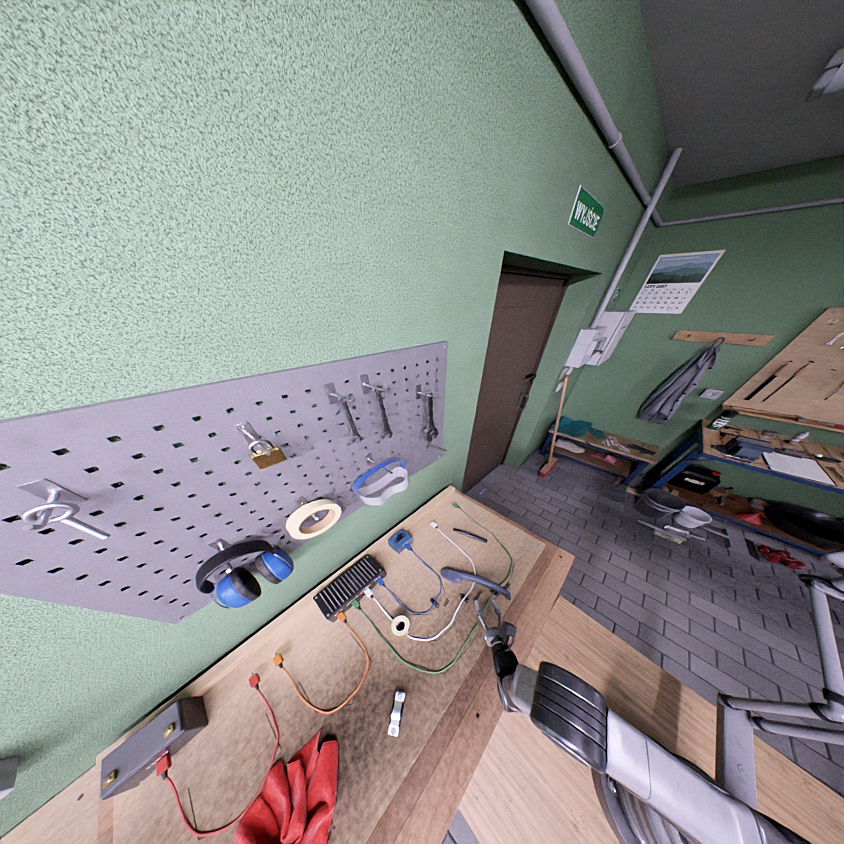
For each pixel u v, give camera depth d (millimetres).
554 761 522
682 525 1817
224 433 347
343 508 672
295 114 254
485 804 478
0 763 368
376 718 532
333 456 523
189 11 190
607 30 481
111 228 213
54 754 431
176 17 187
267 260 297
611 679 633
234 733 515
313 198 298
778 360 1451
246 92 226
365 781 463
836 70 613
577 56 432
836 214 1126
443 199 418
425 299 501
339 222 329
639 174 929
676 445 2045
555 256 793
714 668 1122
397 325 485
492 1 324
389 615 705
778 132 906
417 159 357
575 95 508
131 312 244
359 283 389
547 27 377
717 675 1101
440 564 839
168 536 365
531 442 2227
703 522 1706
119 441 275
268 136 249
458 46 323
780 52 608
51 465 248
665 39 575
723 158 1076
